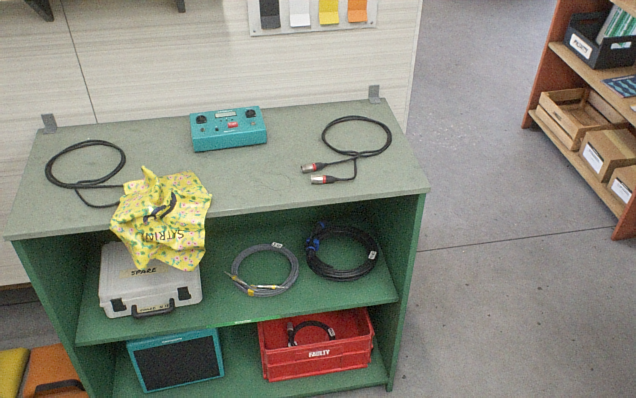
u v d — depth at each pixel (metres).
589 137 2.601
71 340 1.463
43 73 1.371
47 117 1.444
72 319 1.491
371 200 1.797
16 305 2.166
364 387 1.910
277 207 1.250
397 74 1.548
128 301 1.506
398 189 1.283
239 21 1.372
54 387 1.801
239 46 1.414
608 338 2.065
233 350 1.928
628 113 2.272
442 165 2.836
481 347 2.034
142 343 1.633
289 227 1.813
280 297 1.599
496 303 2.183
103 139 1.425
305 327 1.996
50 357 1.919
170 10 1.325
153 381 1.760
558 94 2.908
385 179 1.310
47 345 1.970
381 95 1.584
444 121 3.135
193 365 1.757
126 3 1.297
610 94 2.383
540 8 4.309
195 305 1.577
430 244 2.421
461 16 4.192
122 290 1.488
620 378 1.942
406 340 2.055
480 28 4.038
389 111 1.529
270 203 1.246
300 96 1.540
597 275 2.293
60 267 1.444
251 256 1.717
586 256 2.372
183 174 1.311
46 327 2.090
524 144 2.974
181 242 1.232
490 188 2.703
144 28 1.342
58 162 1.353
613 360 1.996
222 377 1.851
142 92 1.449
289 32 1.404
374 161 1.362
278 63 1.463
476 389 1.909
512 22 4.117
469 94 3.354
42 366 1.895
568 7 2.645
